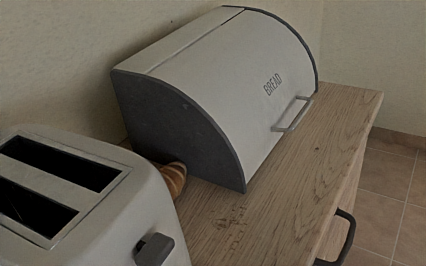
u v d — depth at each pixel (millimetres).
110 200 303
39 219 365
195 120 514
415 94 1686
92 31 602
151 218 313
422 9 1475
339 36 1732
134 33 687
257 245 472
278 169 590
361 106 716
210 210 532
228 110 534
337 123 677
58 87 572
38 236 277
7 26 480
